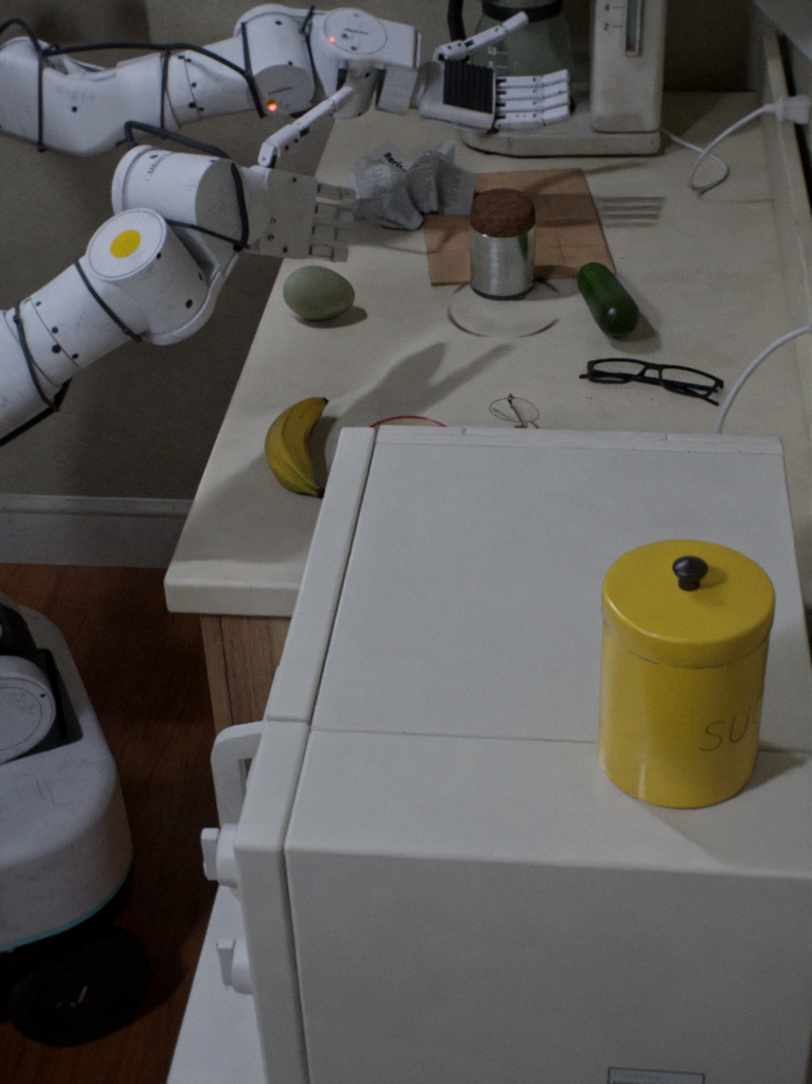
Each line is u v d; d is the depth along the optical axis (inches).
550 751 39.55
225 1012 46.49
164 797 100.65
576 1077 40.95
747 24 93.37
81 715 84.31
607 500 47.85
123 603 116.22
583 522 47.02
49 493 117.37
